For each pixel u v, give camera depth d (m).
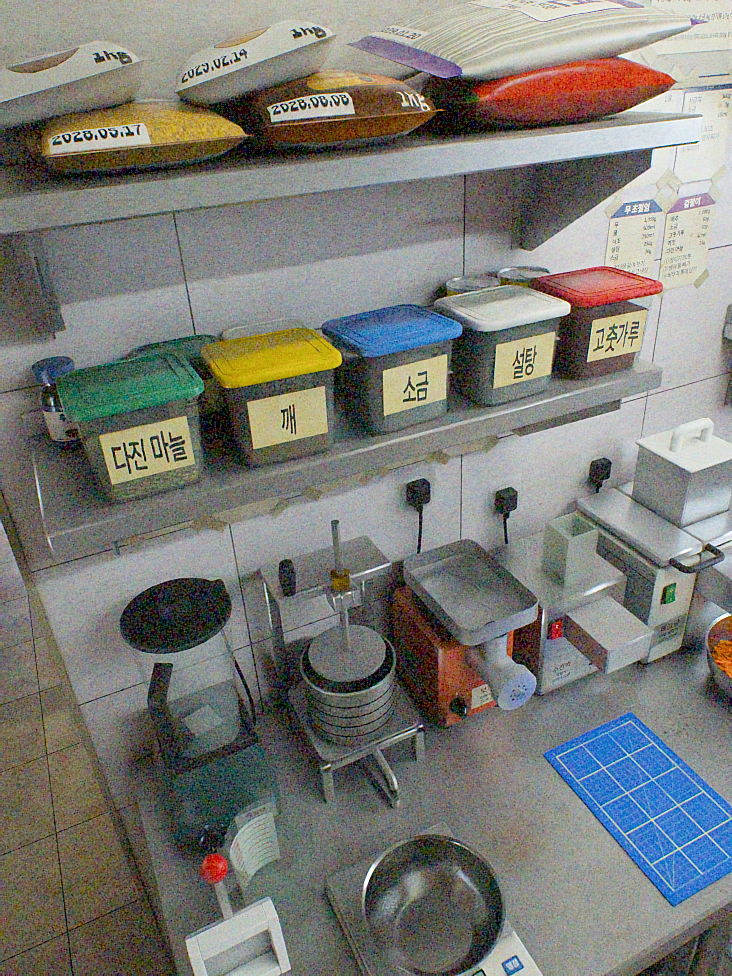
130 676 1.115
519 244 1.075
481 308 0.861
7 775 2.215
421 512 1.205
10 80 0.575
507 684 1.040
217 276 0.907
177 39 0.779
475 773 1.128
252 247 0.910
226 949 0.826
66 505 0.742
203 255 0.889
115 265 0.851
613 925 0.922
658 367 0.966
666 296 1.254
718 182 1.192
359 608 1.262
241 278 0.921
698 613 1.284
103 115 0.603
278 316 0.965
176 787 0.987
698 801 1.062
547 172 0.981
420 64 0.725
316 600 1.211
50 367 0.806
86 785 2.167
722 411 1.458
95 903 1.856
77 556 0.990
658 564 1.182
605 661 1.099
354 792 1.111
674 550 1.186
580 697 1.248
